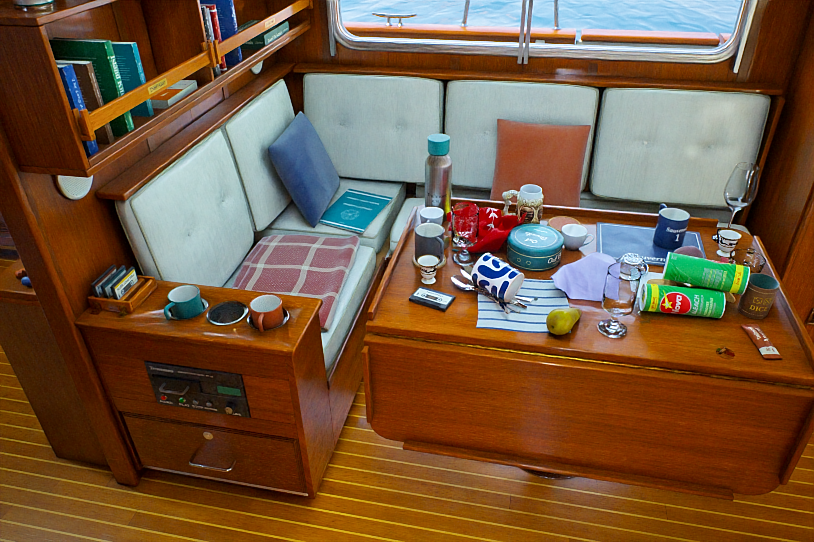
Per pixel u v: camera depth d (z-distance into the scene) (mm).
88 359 1682
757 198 2525
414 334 1470
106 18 1626
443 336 1455
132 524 1863
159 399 1729
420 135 2588
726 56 2316
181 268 1832
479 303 1545
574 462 1558
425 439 1626
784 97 2354
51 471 2029
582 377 1402
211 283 1977
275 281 2071
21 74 1259
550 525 1840
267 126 2332
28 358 1813
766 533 1808
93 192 1646
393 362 1497
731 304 1528
